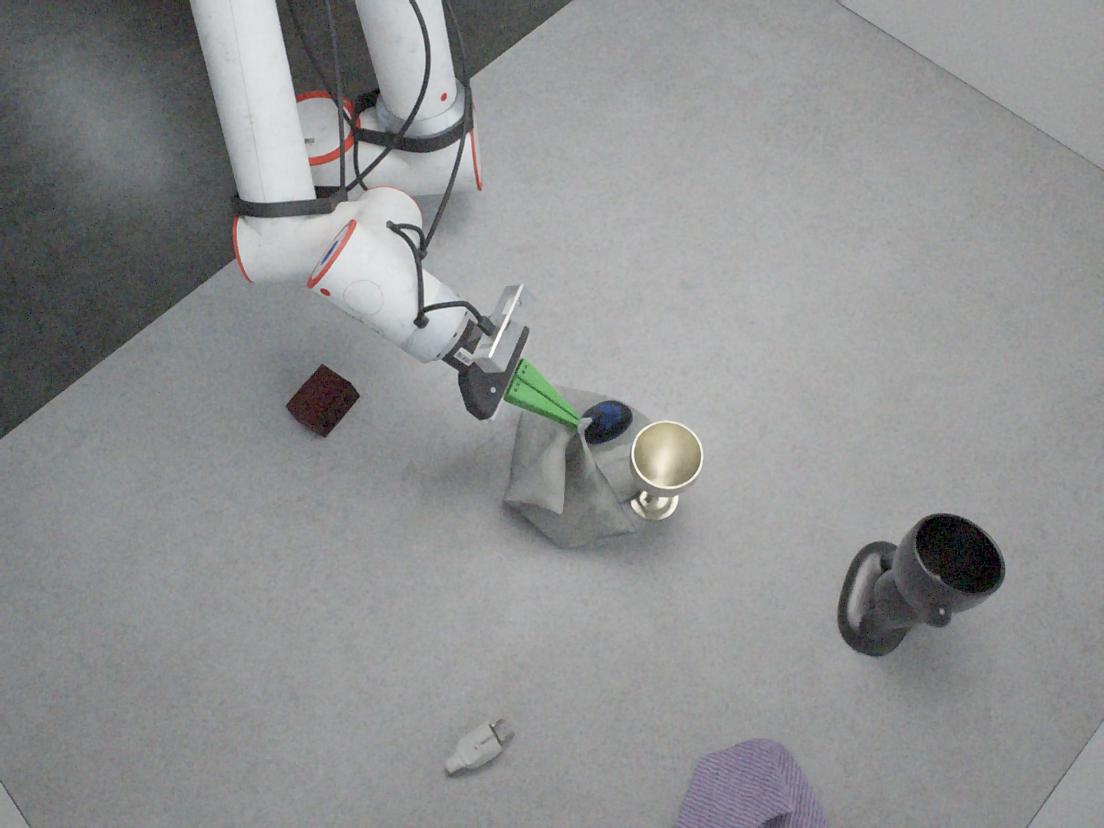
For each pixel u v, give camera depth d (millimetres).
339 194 833
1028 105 1199
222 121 769
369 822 886
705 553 987
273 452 1054
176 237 2181
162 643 966
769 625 953
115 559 1006
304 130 986
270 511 1024
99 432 1072
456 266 1153
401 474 1037
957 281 1119
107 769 915
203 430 1069
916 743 899
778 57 1281
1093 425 1034
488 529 1007
